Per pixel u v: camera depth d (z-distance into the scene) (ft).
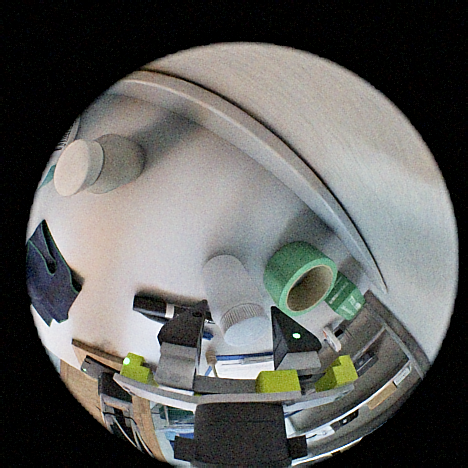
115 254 0.547
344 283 0.952
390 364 2.920
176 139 0.436
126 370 0.262
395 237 0.381
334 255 0.935
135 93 0.238
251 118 0.314
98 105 0.216
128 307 0.674
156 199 0.516
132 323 0.724
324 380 0.308
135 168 0.355
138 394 0.250
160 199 0.521
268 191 0.629
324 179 0.466
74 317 0.578
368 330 4.128
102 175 0.228
